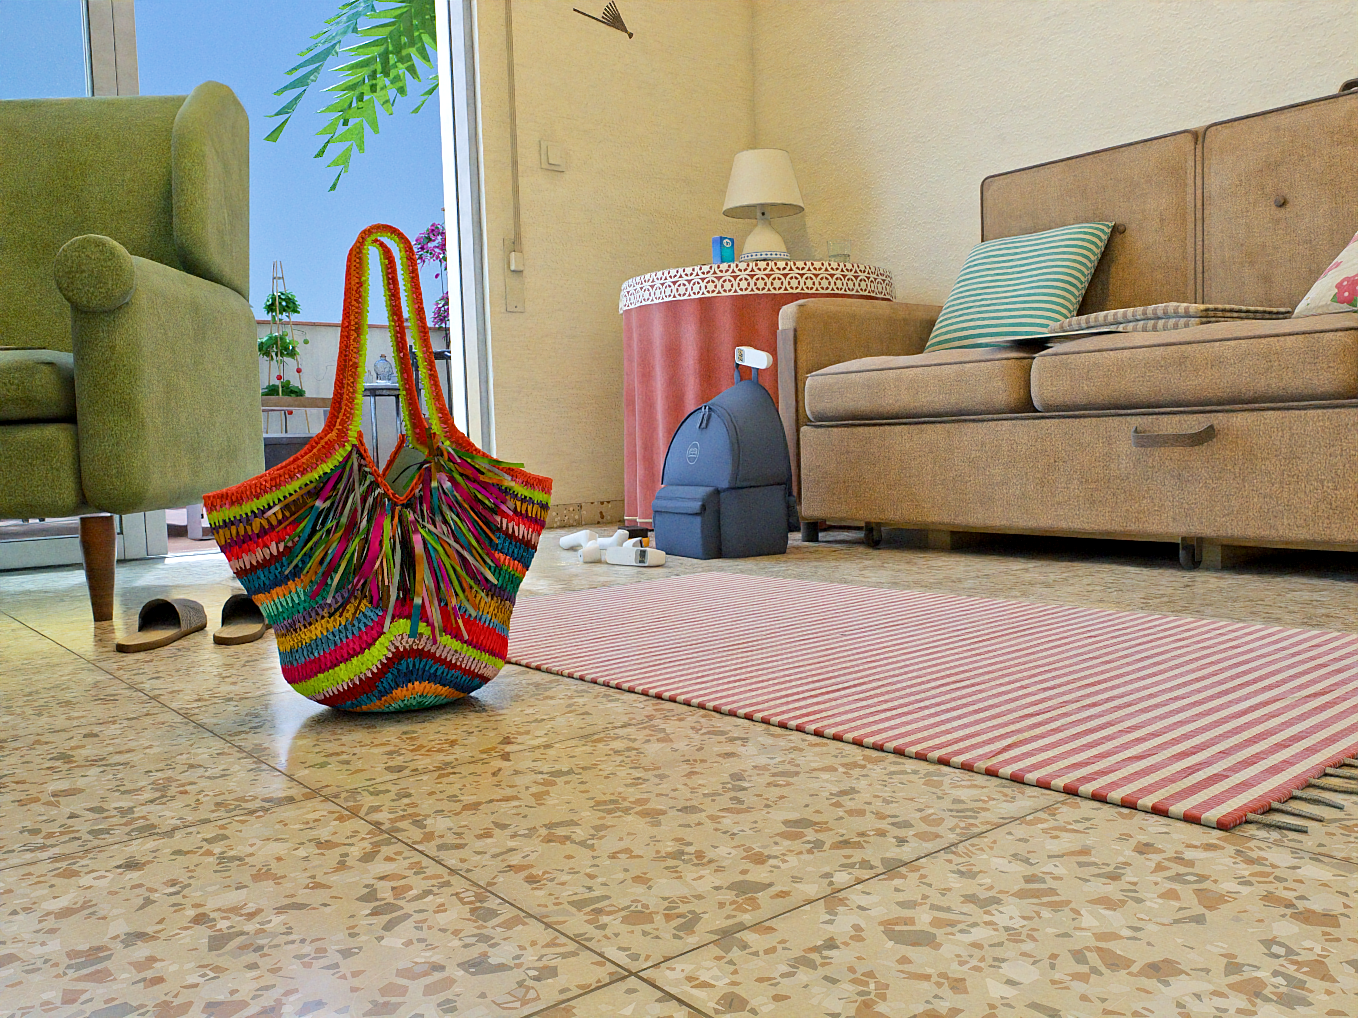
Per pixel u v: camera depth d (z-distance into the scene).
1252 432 1.886
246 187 2.416
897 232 3.569
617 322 3.677
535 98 3.459
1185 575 1.974
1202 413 1.950
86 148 2.416
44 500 1.815
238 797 0.881
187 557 2.882
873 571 2.173
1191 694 1.087
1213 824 0.746
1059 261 2.746
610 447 3.674
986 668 1.233
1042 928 0.606
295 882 0.704
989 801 0.814
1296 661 1.218
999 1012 0.520
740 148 3.991
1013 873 0.682
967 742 0.945
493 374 3.395
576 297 3.574
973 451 2.318
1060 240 2.786
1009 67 3.221
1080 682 1.151
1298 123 2.446
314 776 0.931
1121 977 0.549
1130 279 2.766
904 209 3.542
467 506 1.165
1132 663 1.235
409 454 1.245
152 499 1.880
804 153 3.855
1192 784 0.817
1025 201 2.970
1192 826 0.751
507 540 1.193
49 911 0.672
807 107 3.830
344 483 1.110
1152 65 2.900
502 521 1.197
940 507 2.392
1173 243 2.678
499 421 3.413
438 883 0.695
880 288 3.199
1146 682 1.143
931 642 1.396
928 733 0.977
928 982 0.551
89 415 1.812
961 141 3.363
